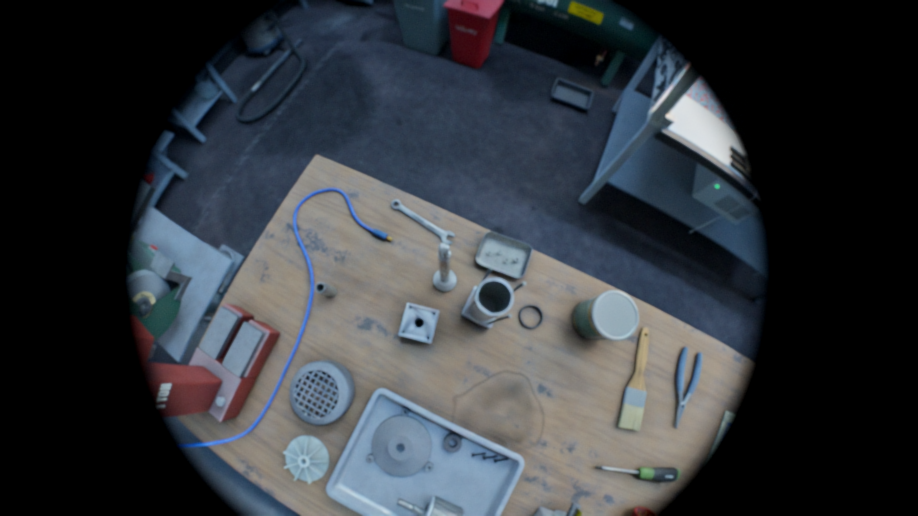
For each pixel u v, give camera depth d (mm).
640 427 522
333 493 469
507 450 489
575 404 535
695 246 1546
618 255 1529
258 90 1826
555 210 1592
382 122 1735
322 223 625
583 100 1789
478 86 1810
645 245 1544
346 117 1748
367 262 603
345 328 570
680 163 1419
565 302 584
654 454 507
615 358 556
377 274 597
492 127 1727
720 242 1308
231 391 485
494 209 1592
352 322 573
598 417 528
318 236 617
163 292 510
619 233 1561
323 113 1759
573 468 505
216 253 629
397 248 611
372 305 581
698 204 1359
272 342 547
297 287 590
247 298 583
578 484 498
